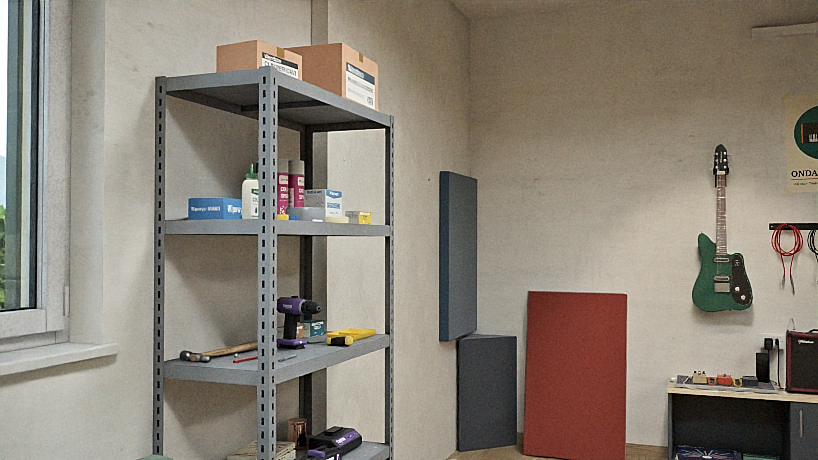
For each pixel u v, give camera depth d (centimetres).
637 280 458.5
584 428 444.1
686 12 450.7
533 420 455.6
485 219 494.0
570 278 473.2
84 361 195.6
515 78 488.2
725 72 442.2
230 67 224.2
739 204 438.3
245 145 265.5
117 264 206.9
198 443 239.9
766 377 414.9
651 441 454.0
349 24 326.8
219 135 251.1
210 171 246.4
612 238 464.3
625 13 463.6
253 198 216.8
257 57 219.5
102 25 203.3
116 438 206.2
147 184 218.3
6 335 184.3
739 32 439.8
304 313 245.9
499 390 474.1
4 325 183.8
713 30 445.0
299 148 301.4
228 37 256.2
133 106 213.0
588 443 441.8
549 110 479.8
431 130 426.3
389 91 368.7
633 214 459.9
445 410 447.4
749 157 436.8
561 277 475.3
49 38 197.1
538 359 461.0
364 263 340.3
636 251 458.9
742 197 437.8
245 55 221.5
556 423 450.4
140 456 215.0
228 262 255.6
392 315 288.4
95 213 203.2
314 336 282.7
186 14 235.2
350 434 282.0
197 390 239.5
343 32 321.2
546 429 451.9
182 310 232.8
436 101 434.6
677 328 449.6
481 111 496.2
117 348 202.6
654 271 454.9
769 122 433.3
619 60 464.5
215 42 249.3
